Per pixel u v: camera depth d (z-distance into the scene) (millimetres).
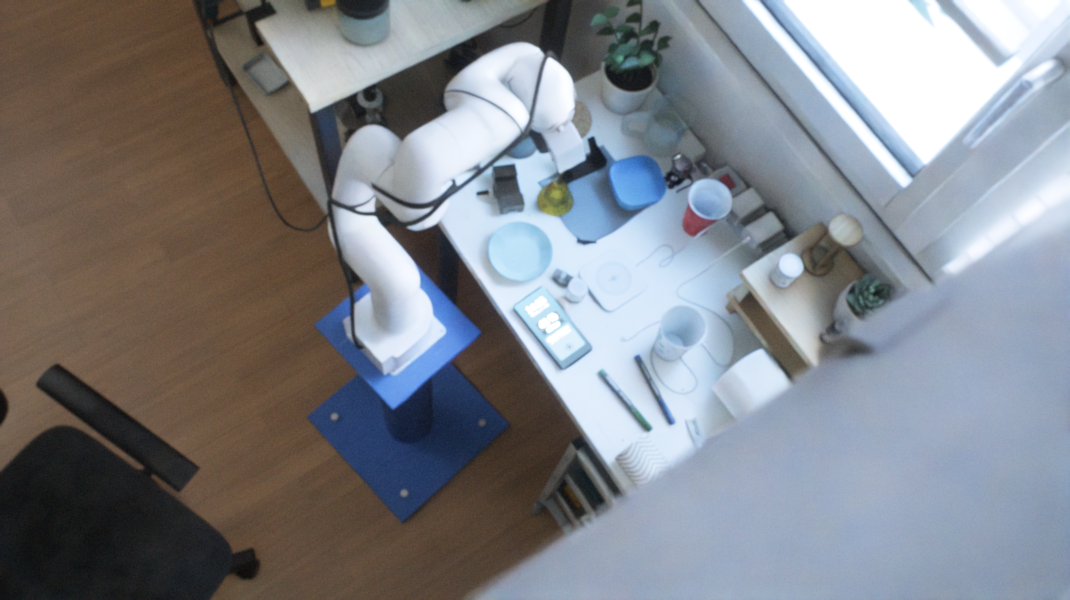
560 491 2157
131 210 2431
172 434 2233
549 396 2375
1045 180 1146
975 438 262
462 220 1678
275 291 2394
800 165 1515
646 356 1623
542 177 1730
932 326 292
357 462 2246
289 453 2248
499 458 2301
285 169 2525
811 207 1616
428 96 2357
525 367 2396
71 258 2364
